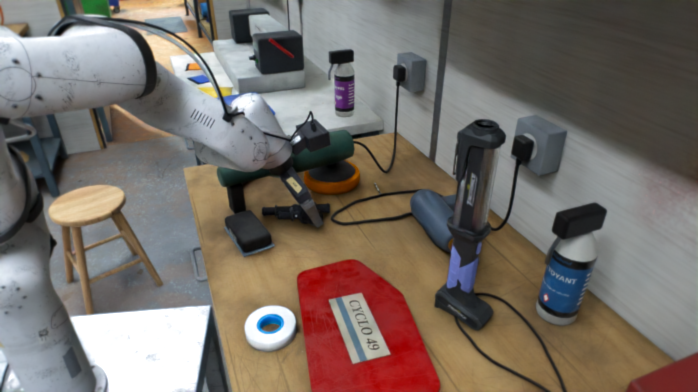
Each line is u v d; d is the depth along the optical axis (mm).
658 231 723
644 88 699
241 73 1783
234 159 753
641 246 756
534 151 871
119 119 3943
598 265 846
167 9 8196
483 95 1056
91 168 3203
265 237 968
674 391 587
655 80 681
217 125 715
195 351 886
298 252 970
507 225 1050
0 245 648
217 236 1018
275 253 967
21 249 655
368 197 1140
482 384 701
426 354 720
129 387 820
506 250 974
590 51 773
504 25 949
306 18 2133
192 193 1172
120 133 3698
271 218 1076
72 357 740
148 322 948
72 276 2218
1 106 494
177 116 698
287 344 762
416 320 810
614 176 778
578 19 783
